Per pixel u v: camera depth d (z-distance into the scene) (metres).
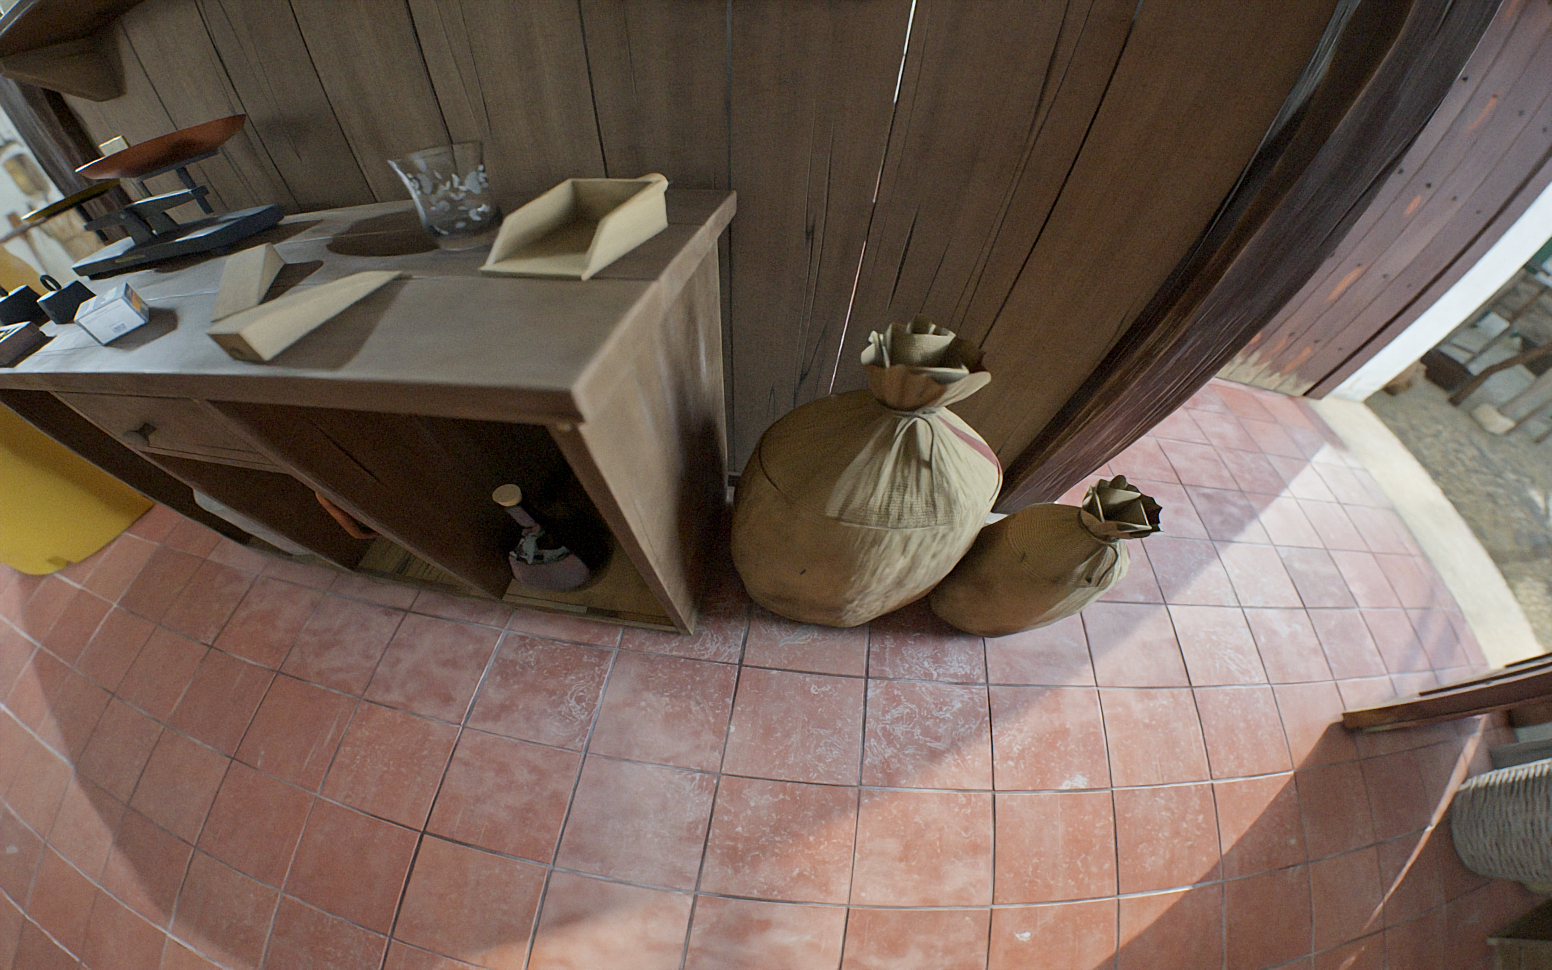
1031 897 0.571
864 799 0.711
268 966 0.375
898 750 0.773
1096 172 0.429
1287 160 0.323
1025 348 0.683
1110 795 0.692
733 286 0.665
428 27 0.345
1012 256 0.551
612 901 0.573
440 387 0.232
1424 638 0.849
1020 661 0.893
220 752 0.652
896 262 0.591
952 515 0.538
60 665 0.684
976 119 0.407
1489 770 0.542
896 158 0.465
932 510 0.532
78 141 0.380
